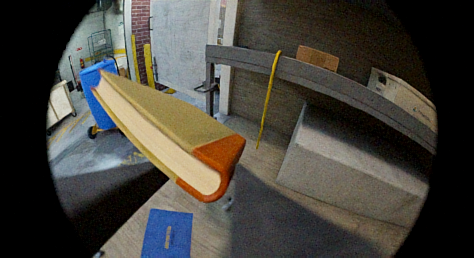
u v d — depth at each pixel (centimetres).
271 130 89.7
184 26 79.9
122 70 275.7
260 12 56.3
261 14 56.7
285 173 53.0
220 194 6.9
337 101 63.2
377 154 43.1
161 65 117.0
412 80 34.1
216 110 212.8
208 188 7.2
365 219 43.1
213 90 53.1
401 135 49.0
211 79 51.5
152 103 9.6
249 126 90.3
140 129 7.5
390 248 27.9
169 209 43.8
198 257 32.6
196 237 37.9
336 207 49.8
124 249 26.9
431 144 19.7
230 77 81.0
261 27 60.9
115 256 23.5
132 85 10.4
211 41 76.2
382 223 39.4
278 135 86.5
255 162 67.8
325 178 45.1
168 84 124.9
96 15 217.1
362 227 40.3
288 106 78.7
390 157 42.3
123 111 7.6
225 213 46.6
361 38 41.1
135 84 11.6
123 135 144.8
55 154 86.6
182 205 46.2
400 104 26.0
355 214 46.0
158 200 45.5
